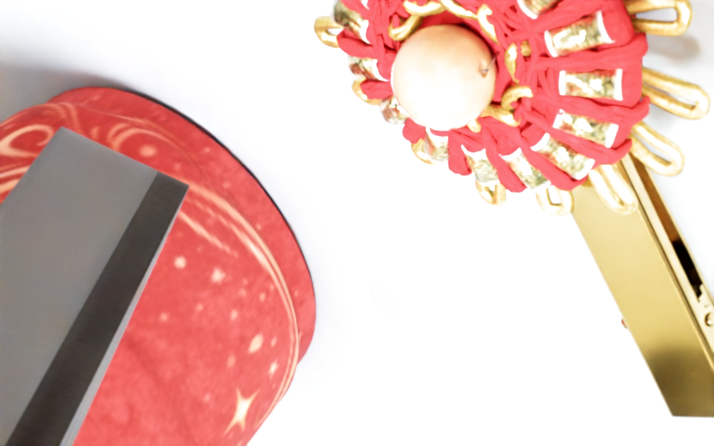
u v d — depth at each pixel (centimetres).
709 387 19.0
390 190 20.9
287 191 22.1
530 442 22.3
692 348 18.8
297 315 22.7
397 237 21.4
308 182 21.8
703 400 19.2
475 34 16.6
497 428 22.6
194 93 22.0
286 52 20.5
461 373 22.3
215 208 21.6
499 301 21.0
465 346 21.9
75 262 7.2
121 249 7.5
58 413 6.2
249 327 21.6
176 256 21.0
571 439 21.8
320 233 22.2
